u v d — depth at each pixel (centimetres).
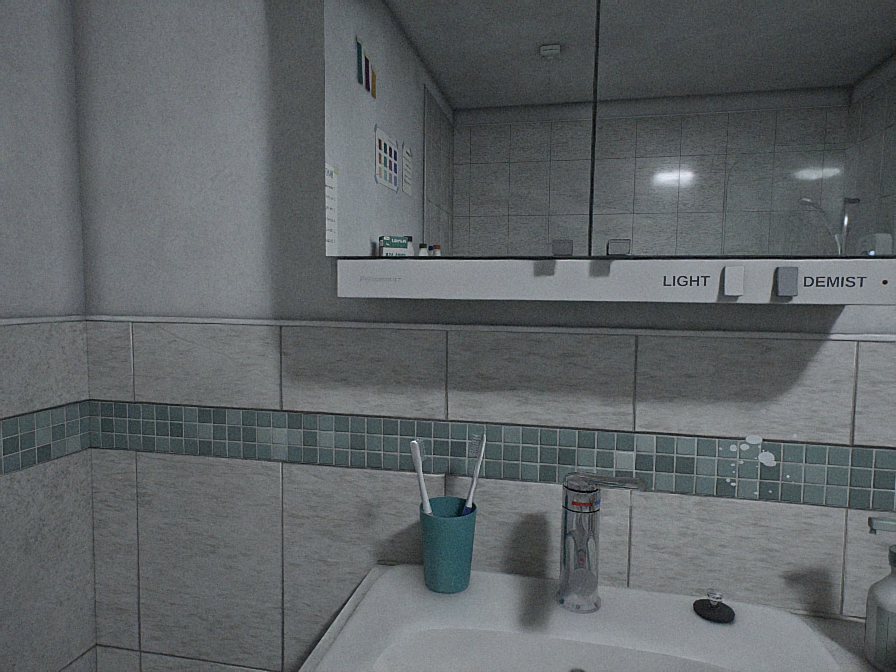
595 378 76.2
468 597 70.6
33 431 83.8
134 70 88.0
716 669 59.3
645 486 60.3
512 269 64.6
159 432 90.7
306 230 84.1
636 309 75.4
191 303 88.9
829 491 71.4
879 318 69.7
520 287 64.5
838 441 70.8
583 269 63.0
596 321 76.6
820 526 71.9
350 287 68.7
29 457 83.2
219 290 87.8
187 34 85.7
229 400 87.7
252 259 86.3
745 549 73.9
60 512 88.6
